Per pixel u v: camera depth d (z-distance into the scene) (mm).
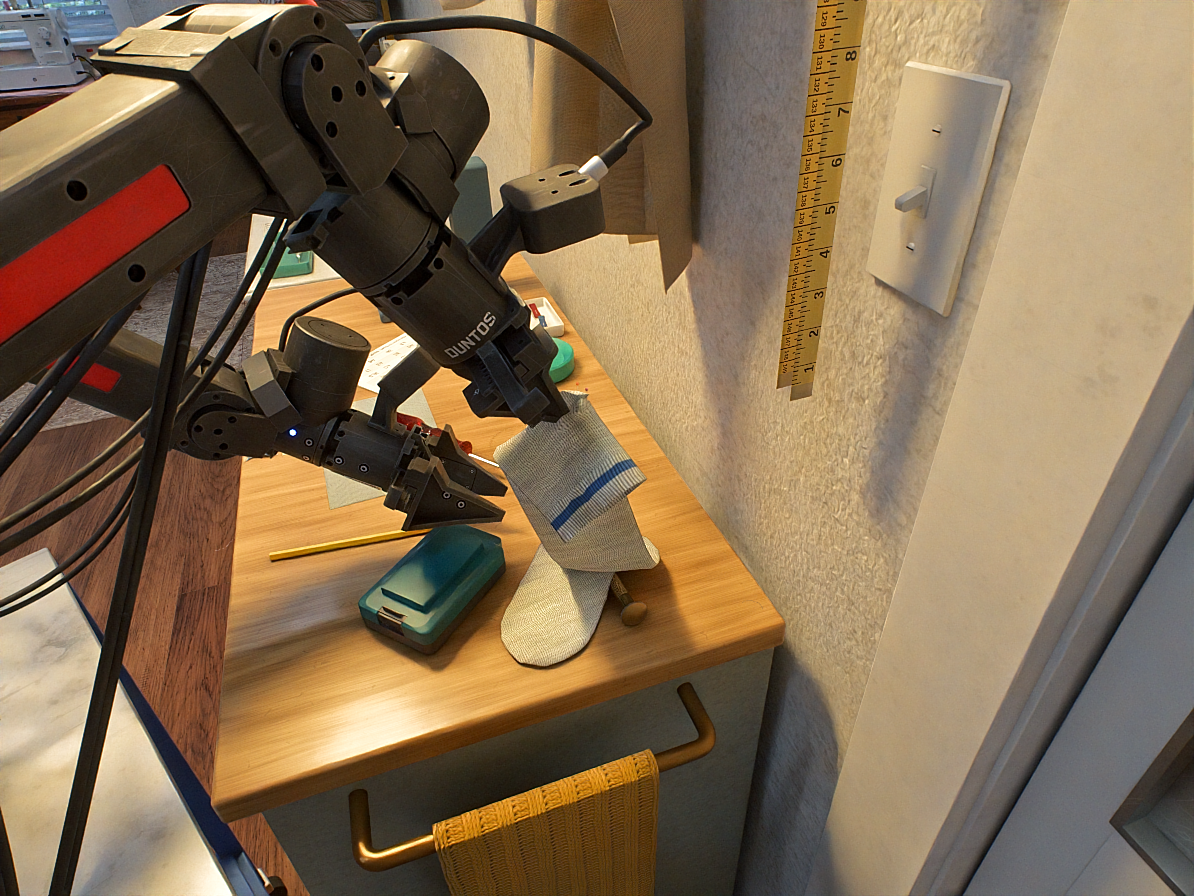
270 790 496
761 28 491
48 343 223
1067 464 314
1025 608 355
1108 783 384
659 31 505
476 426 841
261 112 264
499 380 380
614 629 594
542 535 557
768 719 741
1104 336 286
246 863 1077
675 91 540
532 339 399
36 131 232
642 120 391
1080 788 402
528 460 482
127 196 235
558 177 396
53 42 3403
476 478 677
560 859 573
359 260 346
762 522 654
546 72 562
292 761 509
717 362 671
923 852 488
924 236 384
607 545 573
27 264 214
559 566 644
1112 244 274
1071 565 325
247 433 556
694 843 789
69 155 219
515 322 397
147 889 479
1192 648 324
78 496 351
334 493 749
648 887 657
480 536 644
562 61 552
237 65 253
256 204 280
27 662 635
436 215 363
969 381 357
